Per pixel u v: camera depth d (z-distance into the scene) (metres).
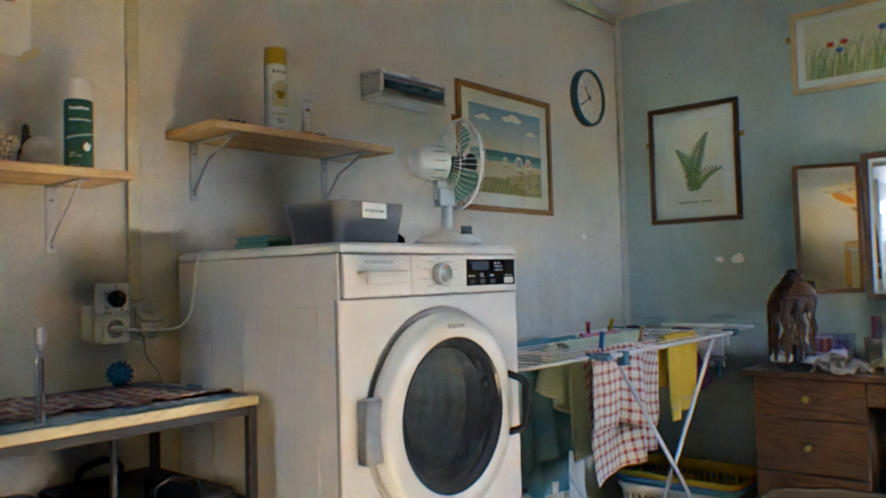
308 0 2.334
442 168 1.938
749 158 3.362
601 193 3.634
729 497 3.004
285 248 1.638
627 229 3.736
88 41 1.819
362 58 2.494
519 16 3.185
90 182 1.694
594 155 3.601
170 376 1.937
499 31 3.073
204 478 1.823
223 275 1.784
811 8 3.204
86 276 1.790
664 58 3.623
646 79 3.681
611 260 3.677
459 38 2.878
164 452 1.915
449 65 2.827
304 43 2.314
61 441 1.320
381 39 2.564
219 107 2.081
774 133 3.295
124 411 1.408
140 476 1.781
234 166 2.108
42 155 1.576
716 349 3.358
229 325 1.764
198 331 1.847
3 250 1.658
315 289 1.572
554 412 2.743
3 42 1.674
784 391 2.812
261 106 2.185
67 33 1.782
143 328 1.819
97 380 1.798
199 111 2.034
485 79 2.988
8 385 1.653
